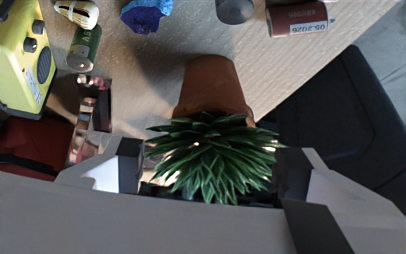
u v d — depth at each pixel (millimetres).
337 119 1133
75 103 566
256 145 328
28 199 76
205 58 392
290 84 410
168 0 332
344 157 1022
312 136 1171
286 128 1296
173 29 376
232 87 350
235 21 268
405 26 1198
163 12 325
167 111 524
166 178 348
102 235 64
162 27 377
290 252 56
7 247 60
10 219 69
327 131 1134
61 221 68
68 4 364
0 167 520
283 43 356
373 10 294
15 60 333
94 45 372
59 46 446
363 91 1121
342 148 1041
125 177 113
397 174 845
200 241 61
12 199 76
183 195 1508
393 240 55
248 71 406
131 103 526
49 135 577
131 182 113
